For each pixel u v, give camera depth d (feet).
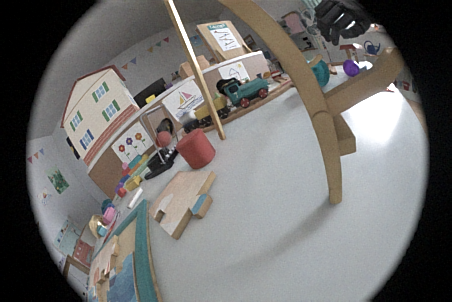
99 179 1.338
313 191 0.185
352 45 0.267
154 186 0.604
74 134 0.920
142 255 0.200
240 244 0.182
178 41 5.547
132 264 0.174
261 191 0.255
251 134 0.484
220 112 0.751
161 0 1.761
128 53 4.121
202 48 6.565
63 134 2.674
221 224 0.237
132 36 3.207
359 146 0.170
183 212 0.285
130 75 4.846
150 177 0.744
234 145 0.484
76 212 2.627
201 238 0.228
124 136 1.502
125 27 2.129
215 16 5.594
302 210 0.173
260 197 0.244
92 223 0.461
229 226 0.225
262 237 0.175
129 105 1.477
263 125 0.493
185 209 0.291
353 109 0.251
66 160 3.132
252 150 0.394
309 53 3.398
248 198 0.259
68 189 2.686
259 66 2.439
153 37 4.527
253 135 0.469
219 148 0.534
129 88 5.115
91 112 1.076
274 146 0.350
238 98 0.693
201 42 6.332
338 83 0.448
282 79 1.059
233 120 0.755
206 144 0.459
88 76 0.794
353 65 0.331
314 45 3.445
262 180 0.278
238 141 0.494
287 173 0.253
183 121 0.924
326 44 2.313
